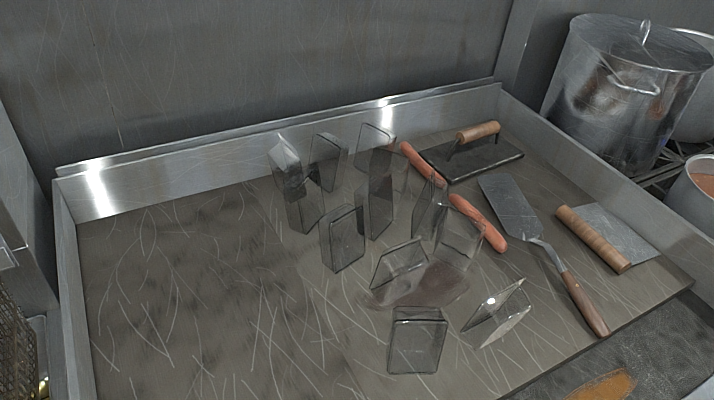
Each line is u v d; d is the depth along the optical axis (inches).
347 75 36.70
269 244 30.05
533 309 27.63
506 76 42.62
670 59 33.53
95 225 30.14
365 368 24.06
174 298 26.40
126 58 28.08
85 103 28.52
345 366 24.07
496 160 37.94
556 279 29.52
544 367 24.76
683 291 30.36
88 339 23.87
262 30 31.14
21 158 26.23
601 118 36.34
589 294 28.77
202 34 29.41
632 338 27.51
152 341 24.27
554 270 30.09
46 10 24.49
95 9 25.63
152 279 27.27
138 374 22.84
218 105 33.02
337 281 28.21
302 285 27.79
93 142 30.28
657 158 39.41
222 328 25.20
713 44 45.65
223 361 23.76
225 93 32.70
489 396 23.34
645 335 27.73
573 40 36.83
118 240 29.33
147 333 24.60
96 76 27.86
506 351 25.36
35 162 29.20
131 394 22.05
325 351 24.63
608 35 35.77
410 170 37.00
